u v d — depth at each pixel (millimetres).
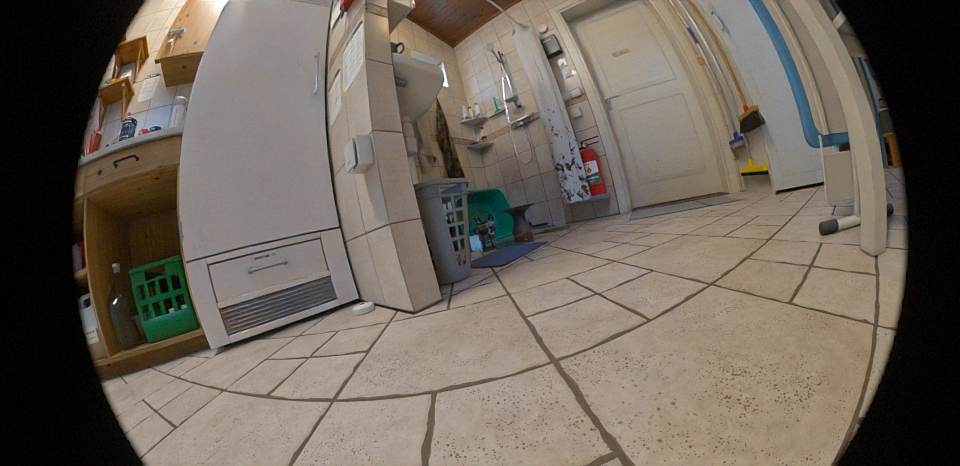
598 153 1779
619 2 1371
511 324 409
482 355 325
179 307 340
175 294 328
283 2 510
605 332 297
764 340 132
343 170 717
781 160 618
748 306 197
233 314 456
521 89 2052
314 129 729
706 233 568
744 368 122
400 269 574
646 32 1350
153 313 227
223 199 460
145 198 279
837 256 114
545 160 2080
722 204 916
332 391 261
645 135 1652
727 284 272
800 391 52
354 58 579
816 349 65
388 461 143
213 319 384
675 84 1370
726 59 686
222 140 445
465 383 264
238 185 504
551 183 2093
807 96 144
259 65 512
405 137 876
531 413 190
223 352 382
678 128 1464
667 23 1098
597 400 181
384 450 157
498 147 2353
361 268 755
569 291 494
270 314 549
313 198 721
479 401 224
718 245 442
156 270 391
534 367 270
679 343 210
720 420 93
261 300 533
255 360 354
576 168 1725
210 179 419
